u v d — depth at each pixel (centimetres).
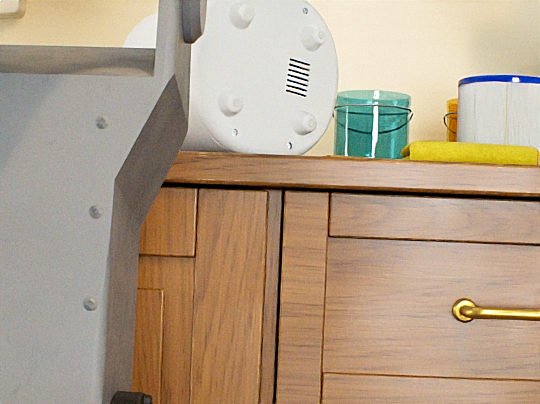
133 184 61.1
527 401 101.1
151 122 58.5
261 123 110.7
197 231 103.1
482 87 117.5
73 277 56.3
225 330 102.7
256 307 102.6
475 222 101.9
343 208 102.5
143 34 116.7
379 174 101.0
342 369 102.7
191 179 101.9
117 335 60.0
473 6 148.6
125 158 57.2
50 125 57.5
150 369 103.3
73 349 55.8
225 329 102.7
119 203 59.0
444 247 102.5
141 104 57.6
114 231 57.7
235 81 109.0
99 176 57.1
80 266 56.4
